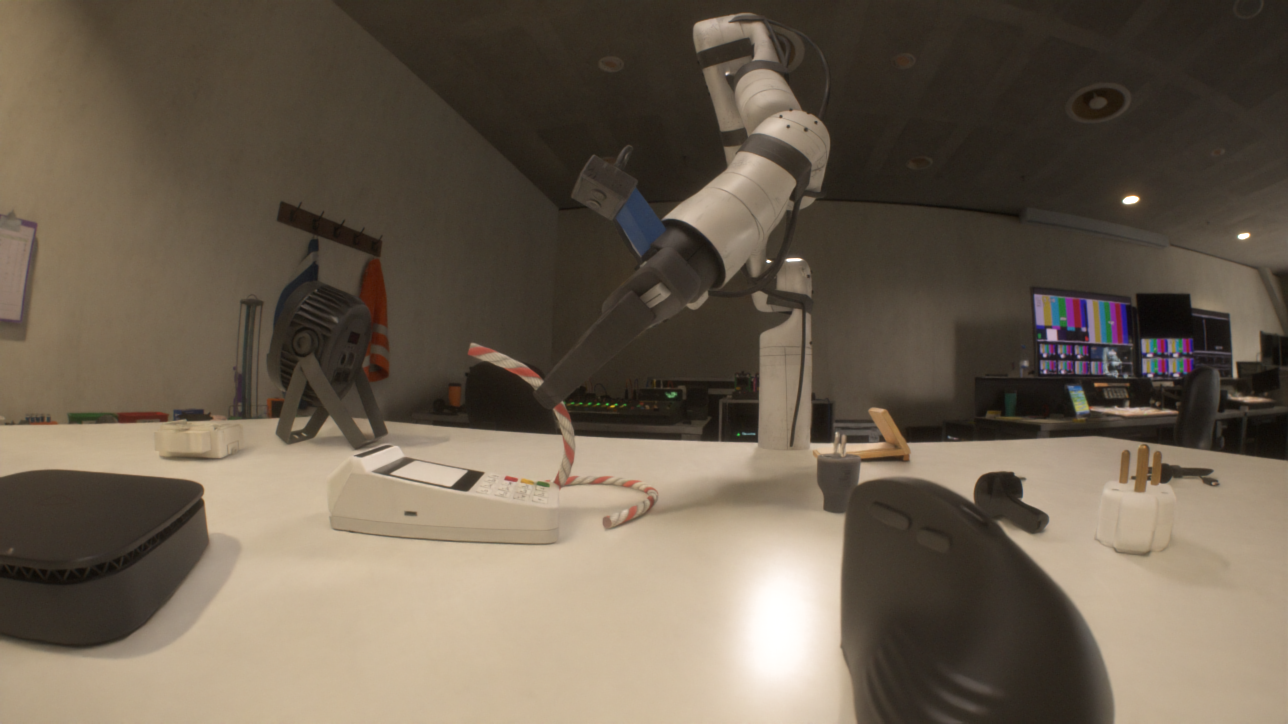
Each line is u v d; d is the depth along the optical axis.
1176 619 0.087
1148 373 2.362
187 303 1.189
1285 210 1.432
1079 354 2.579
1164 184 2.381
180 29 0.813
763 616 0.180
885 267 4.419
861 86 2.552
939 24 1.777
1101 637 0.102
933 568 0.105
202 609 0.113
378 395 2.430
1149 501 0.152
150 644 0.077
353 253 2.169
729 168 0.384
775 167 0.367
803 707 0.114
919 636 0.098
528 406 1.488
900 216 4.396
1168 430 1.795
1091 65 1.566
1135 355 2.438
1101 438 0.634
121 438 0.362
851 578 0.139
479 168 3.403
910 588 0.112
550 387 0.312
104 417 0.545
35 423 0.435
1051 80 1.874
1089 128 2.176
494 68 2.499
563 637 0.161
